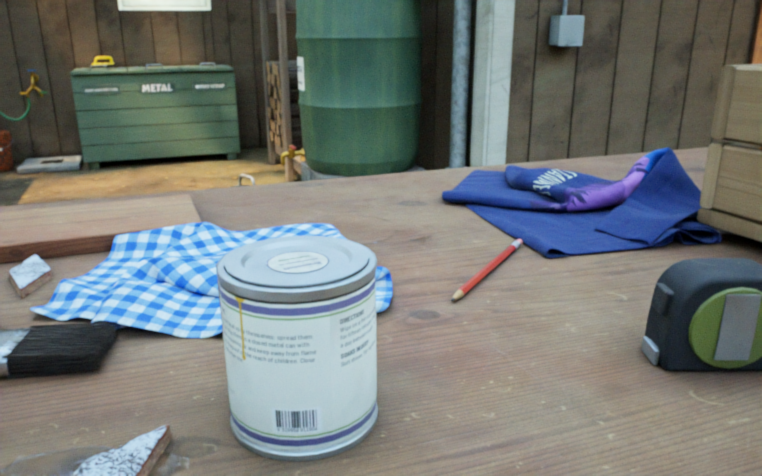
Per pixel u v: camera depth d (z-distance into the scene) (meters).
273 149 4.851
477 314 0.505
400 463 0.332
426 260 0.624
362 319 0.330
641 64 2.717
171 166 4.843
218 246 0.639
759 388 0.399
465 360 0.435
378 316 0.503
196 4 5.098
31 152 4.996
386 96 2.655
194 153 4.953
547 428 0.361
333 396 0.328
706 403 0.383
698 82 2.847
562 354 0.442
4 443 0.351
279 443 0.332
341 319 0.318
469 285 0.546
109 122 4.684
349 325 0.322
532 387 0.402
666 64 2.760
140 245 0.642
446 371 0.421
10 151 4.743
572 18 2.461
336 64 2.603
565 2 2.486
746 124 0.620
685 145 2.931
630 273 0.587
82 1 4.803
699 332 0.404
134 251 0.638
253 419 0.335
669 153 0.775
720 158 0.651
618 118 2.761
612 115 2.746
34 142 4.982
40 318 0.504
